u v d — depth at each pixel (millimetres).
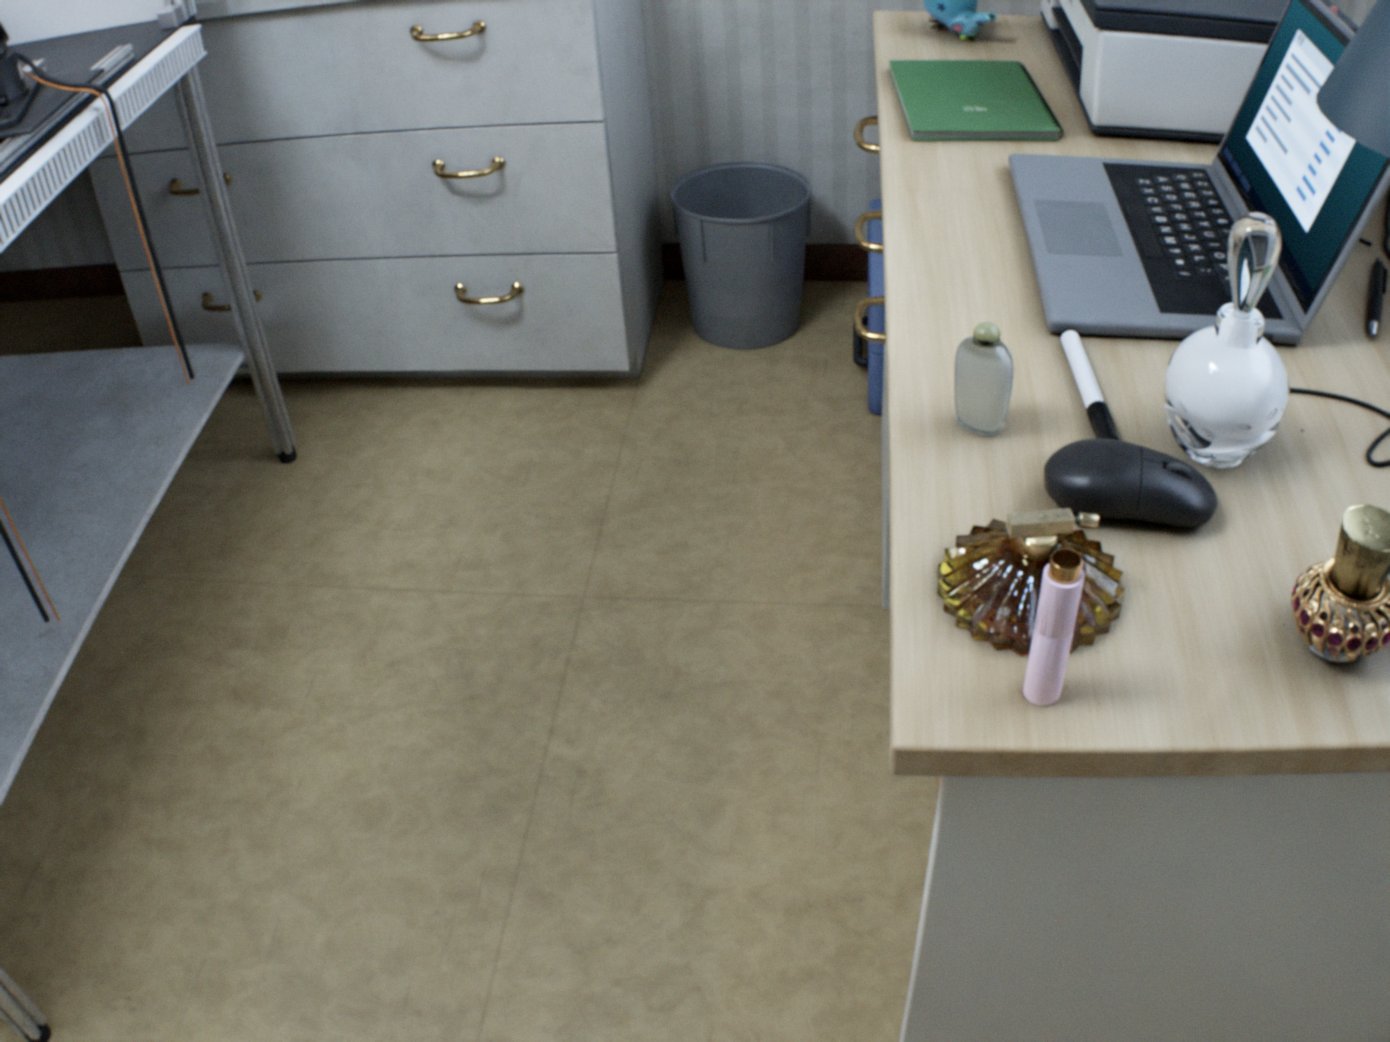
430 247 1997
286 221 1988
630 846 1456
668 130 2270
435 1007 1294
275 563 1882
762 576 1802
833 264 2408
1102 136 1213
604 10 1798
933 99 1267
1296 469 789
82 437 1783
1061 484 751
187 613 1805
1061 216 1041
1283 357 892
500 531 1911
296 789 1540
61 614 1478
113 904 1400
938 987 814
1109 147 1192
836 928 1351
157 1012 1283
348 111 1852
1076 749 628
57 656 1419
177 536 1947
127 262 2065
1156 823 677
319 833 1485
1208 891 718
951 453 822
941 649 688
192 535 1947
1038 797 670
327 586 1836
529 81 1797
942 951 782
